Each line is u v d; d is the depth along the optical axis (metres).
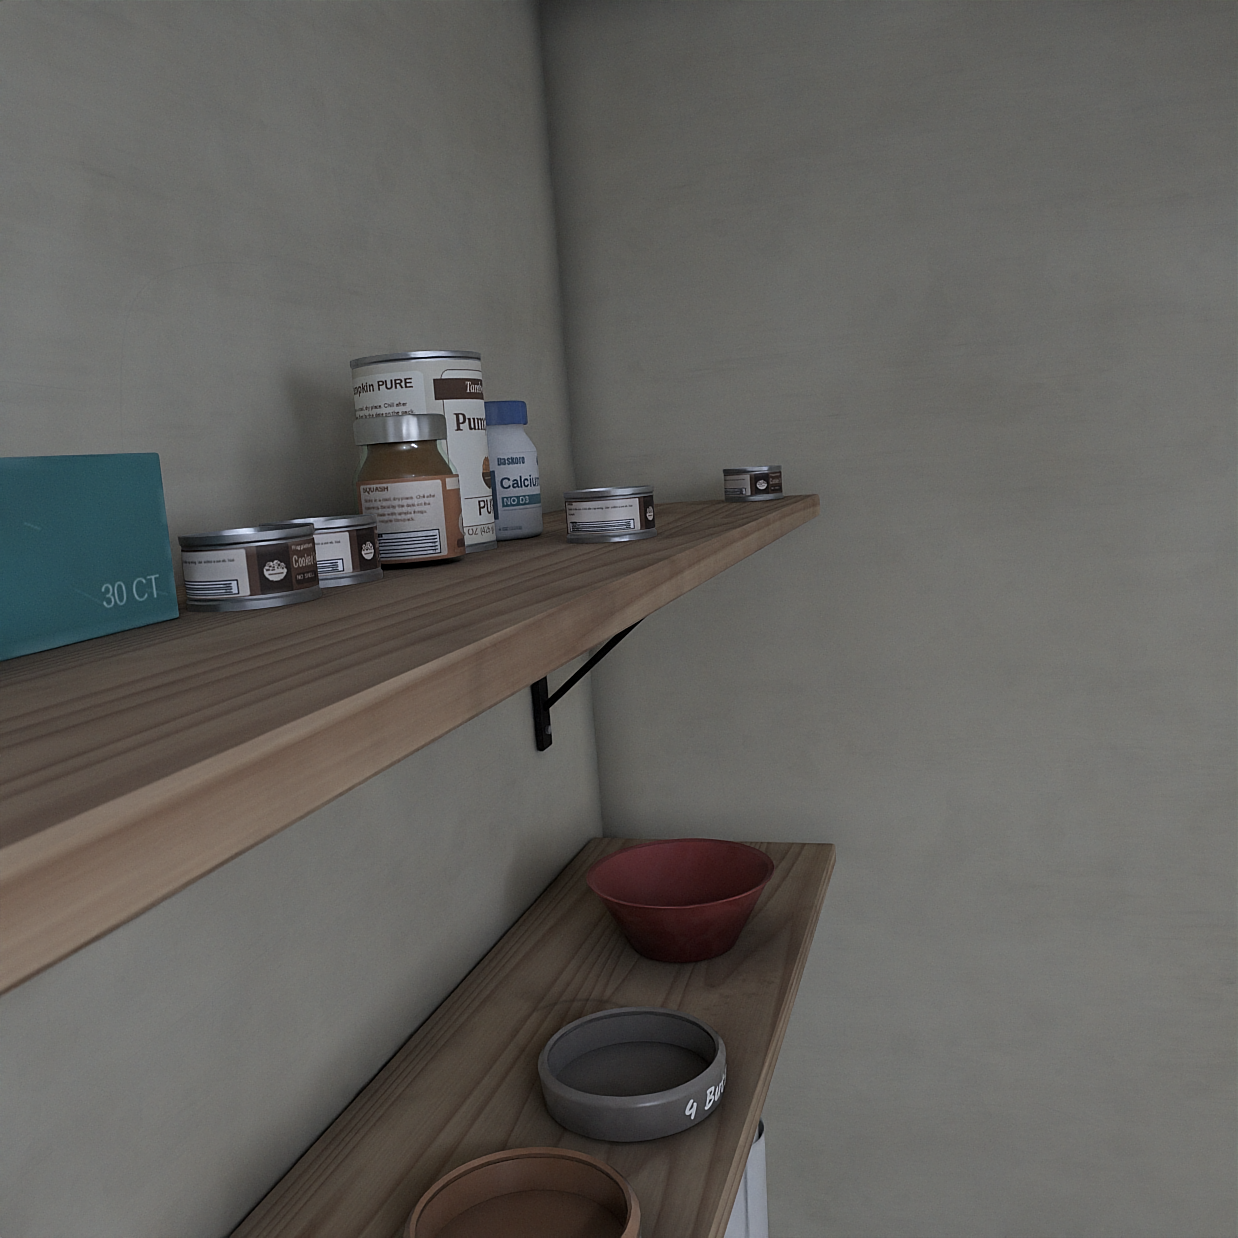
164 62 0.567
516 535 0.721
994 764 1.097
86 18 0.514
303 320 0.688
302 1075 0.663
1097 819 1.078
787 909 0.961
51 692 0.282
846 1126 1.200
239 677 0.284
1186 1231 1.116
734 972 0.852
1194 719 1.039
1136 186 0.981
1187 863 1.061
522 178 1.046
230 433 0.616
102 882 0.172
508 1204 0.589
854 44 1.027
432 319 0.859
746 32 1.051
